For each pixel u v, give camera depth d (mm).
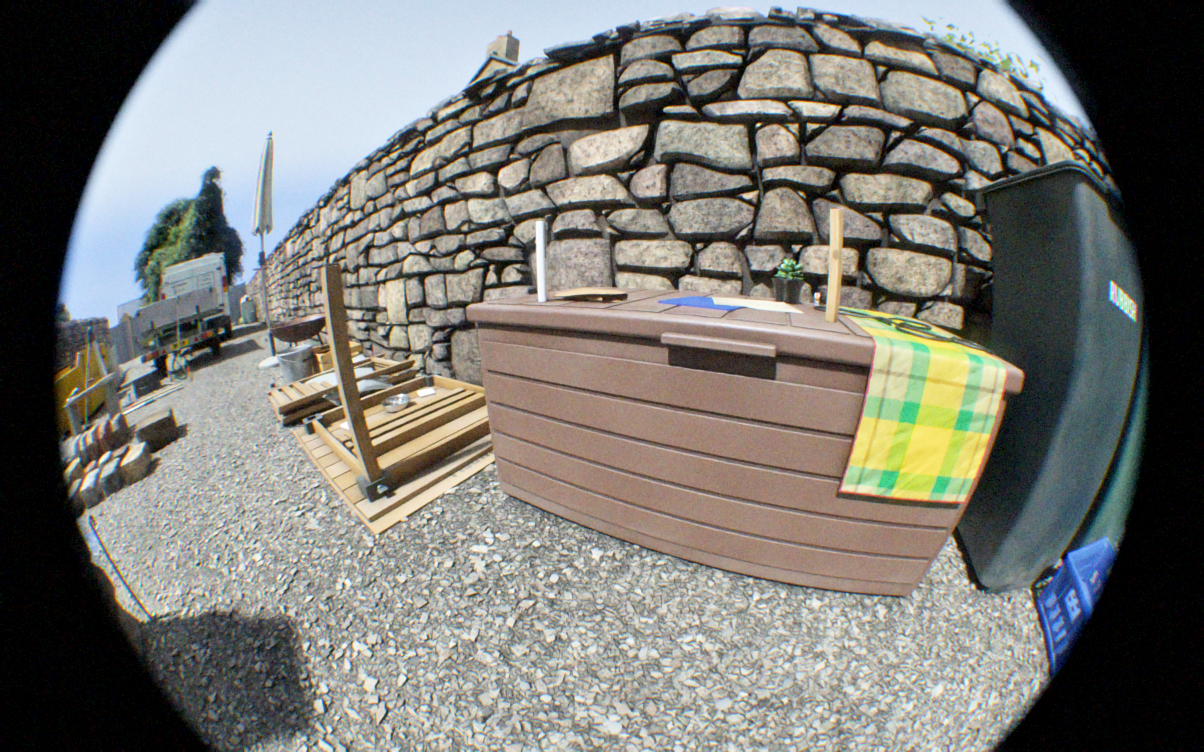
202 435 962
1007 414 395
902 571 419
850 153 720
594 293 681
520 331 717
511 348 737
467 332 1766
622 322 580
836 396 445
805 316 564
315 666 304
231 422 1157
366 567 595
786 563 549
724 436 554
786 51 689
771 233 946
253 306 7696
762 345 460
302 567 530
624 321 578
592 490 742
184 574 271
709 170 1003
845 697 281
